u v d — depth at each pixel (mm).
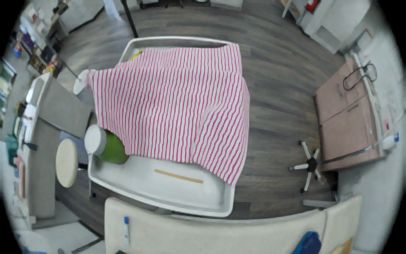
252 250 350
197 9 1701
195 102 315
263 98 1280
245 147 277
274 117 1228
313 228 355
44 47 1131
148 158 291
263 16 1760
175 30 1529
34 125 374
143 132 292
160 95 309
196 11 1681
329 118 998
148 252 340
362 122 509
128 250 333
